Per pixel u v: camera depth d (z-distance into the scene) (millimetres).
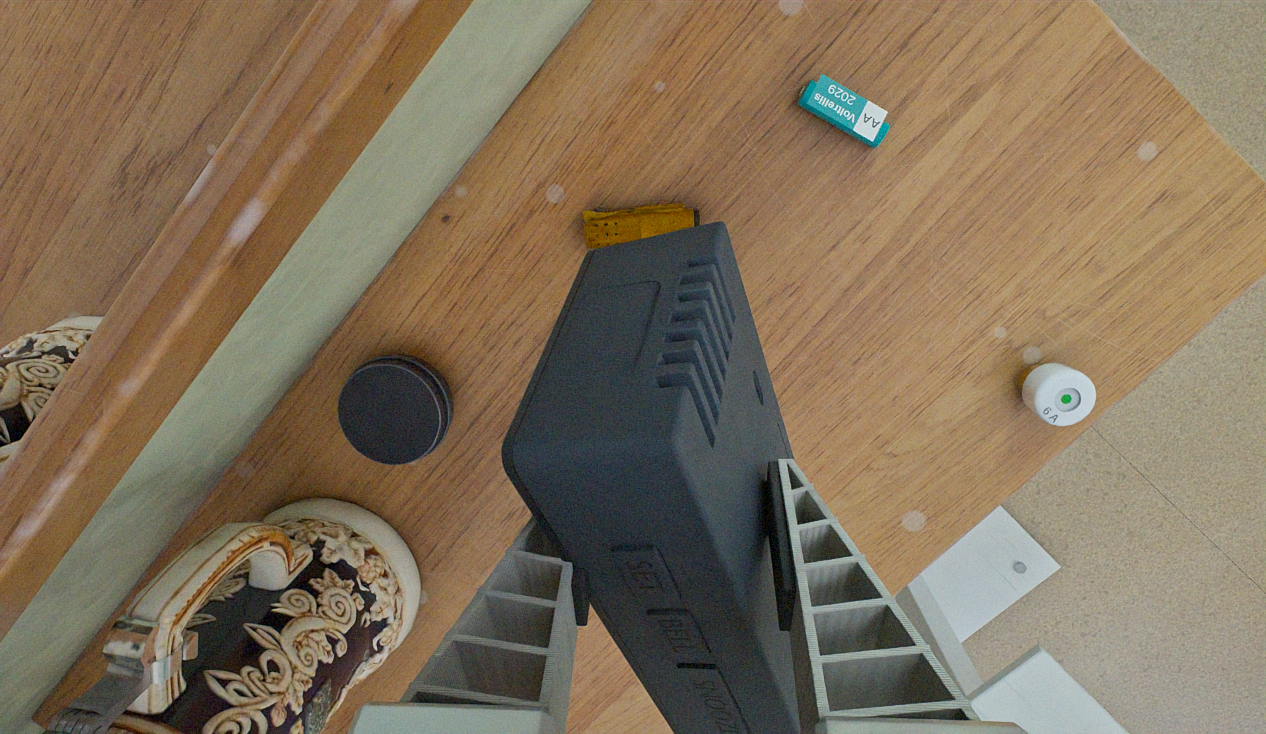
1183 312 422
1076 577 1315
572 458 113
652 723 517
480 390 466
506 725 105
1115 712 1374
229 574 426
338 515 476
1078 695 697
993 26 394
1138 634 1332
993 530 1292
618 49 411
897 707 108
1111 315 426
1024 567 1294
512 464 118
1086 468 1265
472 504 486
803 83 408
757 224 429
